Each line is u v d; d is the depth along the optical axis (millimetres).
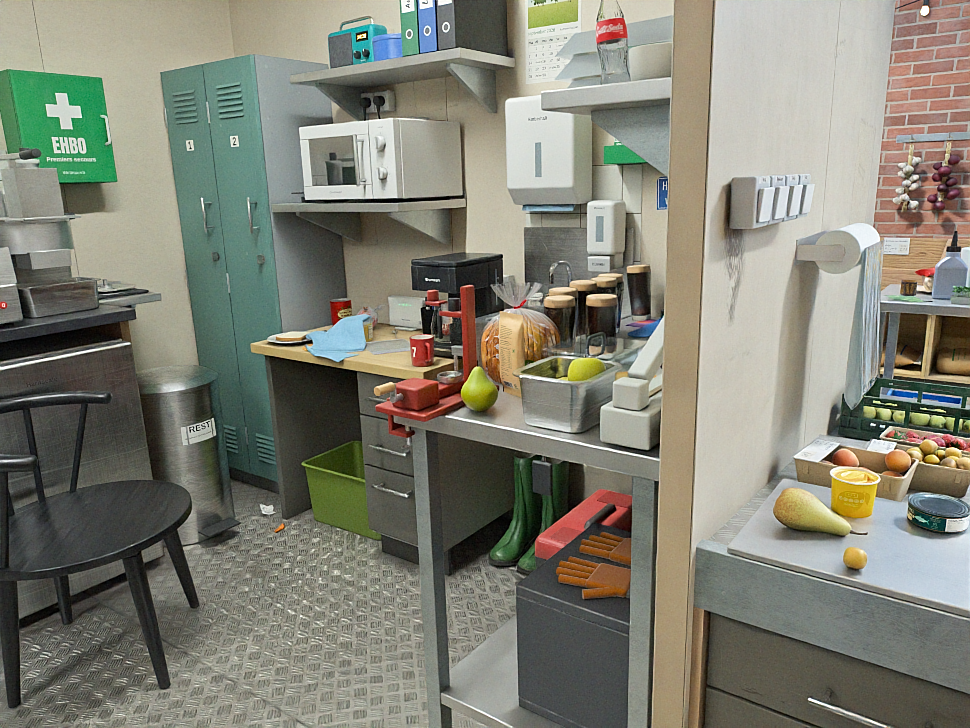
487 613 2322
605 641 1436
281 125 2843
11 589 1911
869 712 1062
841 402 1867
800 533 1146
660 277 2359
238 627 2290
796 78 1272
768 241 1257
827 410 1859
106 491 2268
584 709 1507
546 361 1429
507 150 2431
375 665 2088
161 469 2729
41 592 2336
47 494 2314
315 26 2994
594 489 2690
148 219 3095
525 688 1593
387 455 2510
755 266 1215
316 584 2523
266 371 2878
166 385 2681
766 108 1158
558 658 1518
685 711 1207
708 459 1142
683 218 1022
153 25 3011
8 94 2537
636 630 1308
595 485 2683
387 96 2796
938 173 4525
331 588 2495
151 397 2655
